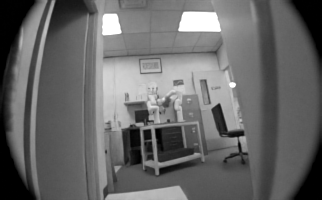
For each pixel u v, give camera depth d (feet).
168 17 8.873
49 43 4.378
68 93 4.102
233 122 11.653
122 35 10.013
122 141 9.494
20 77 1.527
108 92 11.820
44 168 3.521
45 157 3.596
